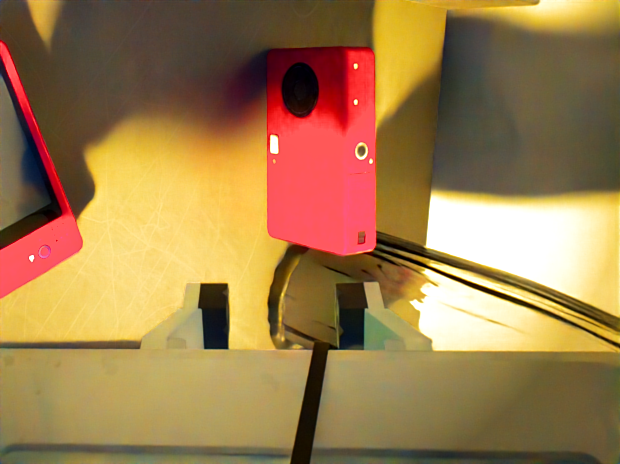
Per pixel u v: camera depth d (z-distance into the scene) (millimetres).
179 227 386
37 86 345
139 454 206
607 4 438
